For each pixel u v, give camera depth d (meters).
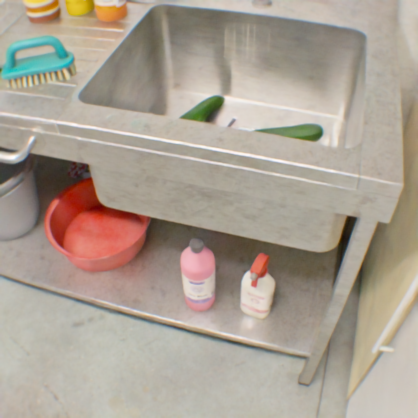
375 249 1.446
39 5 1.027
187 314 1.286
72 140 0.812
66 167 1.686
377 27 1.023
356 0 1.068
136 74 1.094
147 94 1.191
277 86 1.192
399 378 0.824
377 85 0.858
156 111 1.226
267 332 1.247
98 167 0.925
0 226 1.389
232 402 1.331
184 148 0.752
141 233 1.345
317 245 0.914
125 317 1.526
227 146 0.739
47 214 1.394
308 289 1.336
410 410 0.701
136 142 0.772
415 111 1.192
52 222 1.398
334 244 0.923
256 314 1.258
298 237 0.912
